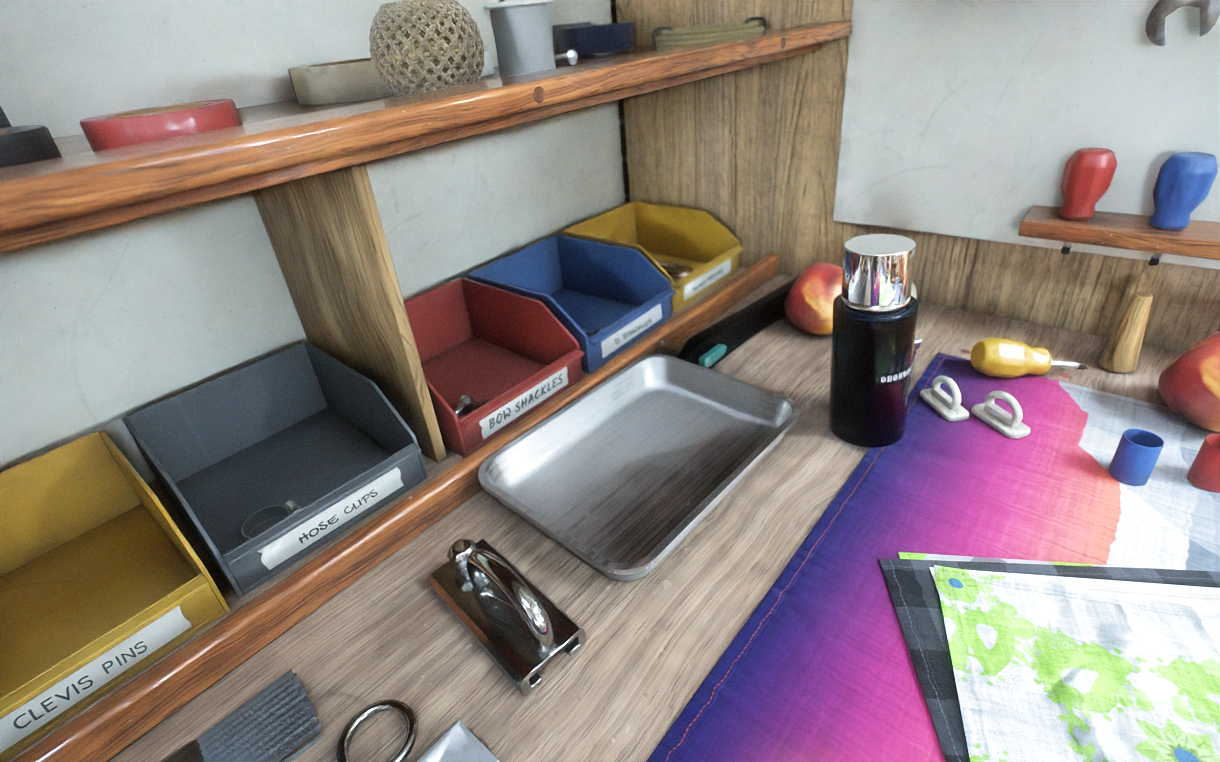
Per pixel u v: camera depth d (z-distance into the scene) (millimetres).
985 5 519
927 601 339
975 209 589
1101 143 508
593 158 811
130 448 492
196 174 216
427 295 626
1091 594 331
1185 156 453
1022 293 602
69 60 407
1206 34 444
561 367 546
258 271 531
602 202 848
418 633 357
